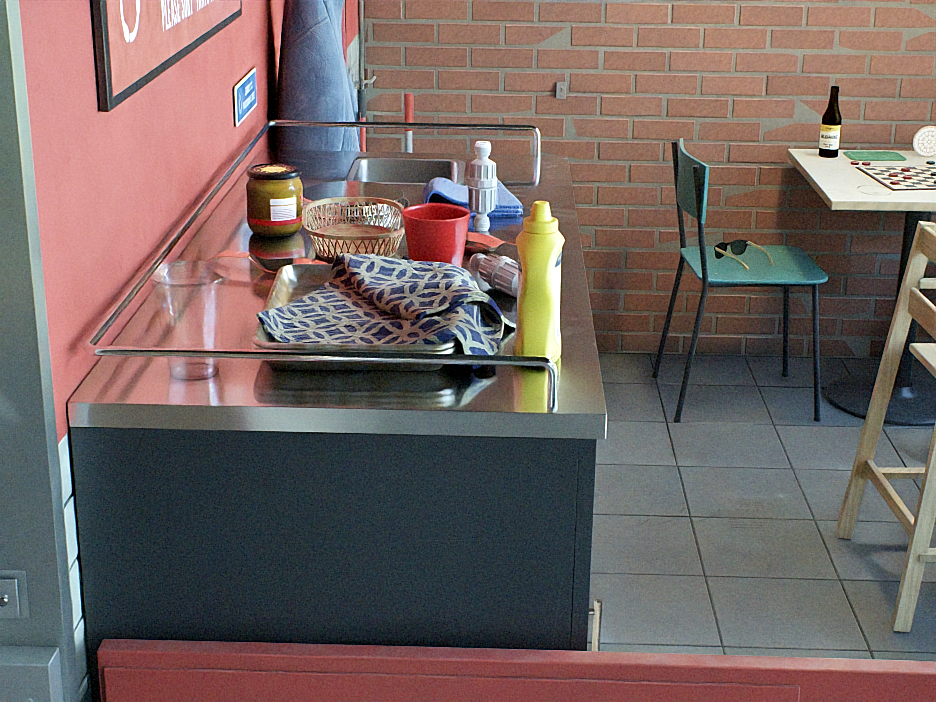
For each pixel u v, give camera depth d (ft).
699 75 15.947
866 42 15.782
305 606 5.649
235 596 5.642
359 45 15.375
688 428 14.955
